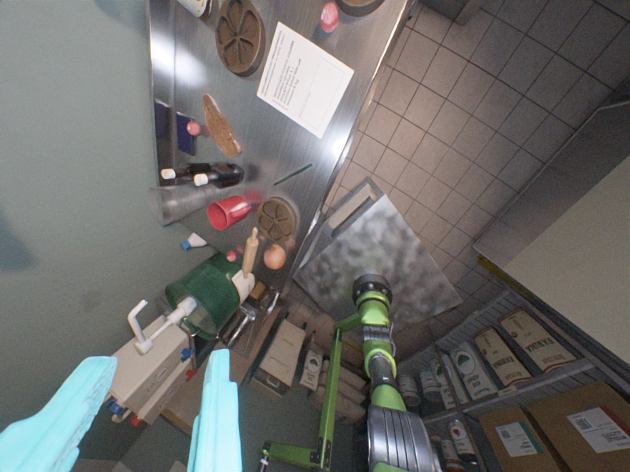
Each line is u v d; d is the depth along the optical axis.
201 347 1.142
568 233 0.636
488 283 1.183
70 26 0.242
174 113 0.445
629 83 0.613
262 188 0.458
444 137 0.936
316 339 2.074
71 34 0.247
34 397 0.406
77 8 0.240
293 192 0.436
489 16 0.688
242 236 0.550
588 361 0.590
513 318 0.982
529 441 0.672
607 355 0.740
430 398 1.347
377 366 0.297
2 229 0.263
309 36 0.295
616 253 0.494
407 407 1.694
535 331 0.858
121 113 0.356
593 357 0.581
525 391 0.719
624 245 0.483
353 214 1.055
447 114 0.889
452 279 1.259
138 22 0.312
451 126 0.904
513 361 0.893
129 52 0.321
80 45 0.260
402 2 0.241
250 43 0.311
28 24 0.209
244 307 0.931
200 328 0.622
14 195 0.262
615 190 0.546
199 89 0.397
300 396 1.753
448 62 0.800
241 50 0.322
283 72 0.330
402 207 1.171
